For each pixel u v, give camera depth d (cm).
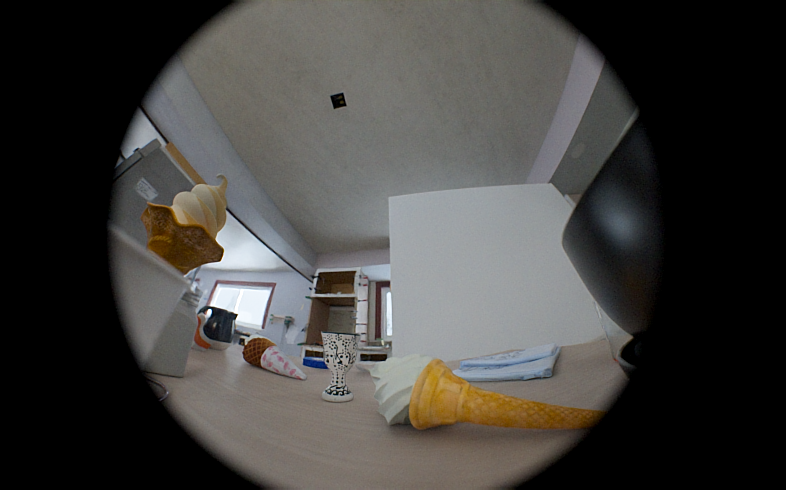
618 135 70.2
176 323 9.1
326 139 126.7
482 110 105.2
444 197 101.5
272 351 23.0
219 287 351.0
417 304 66.8
